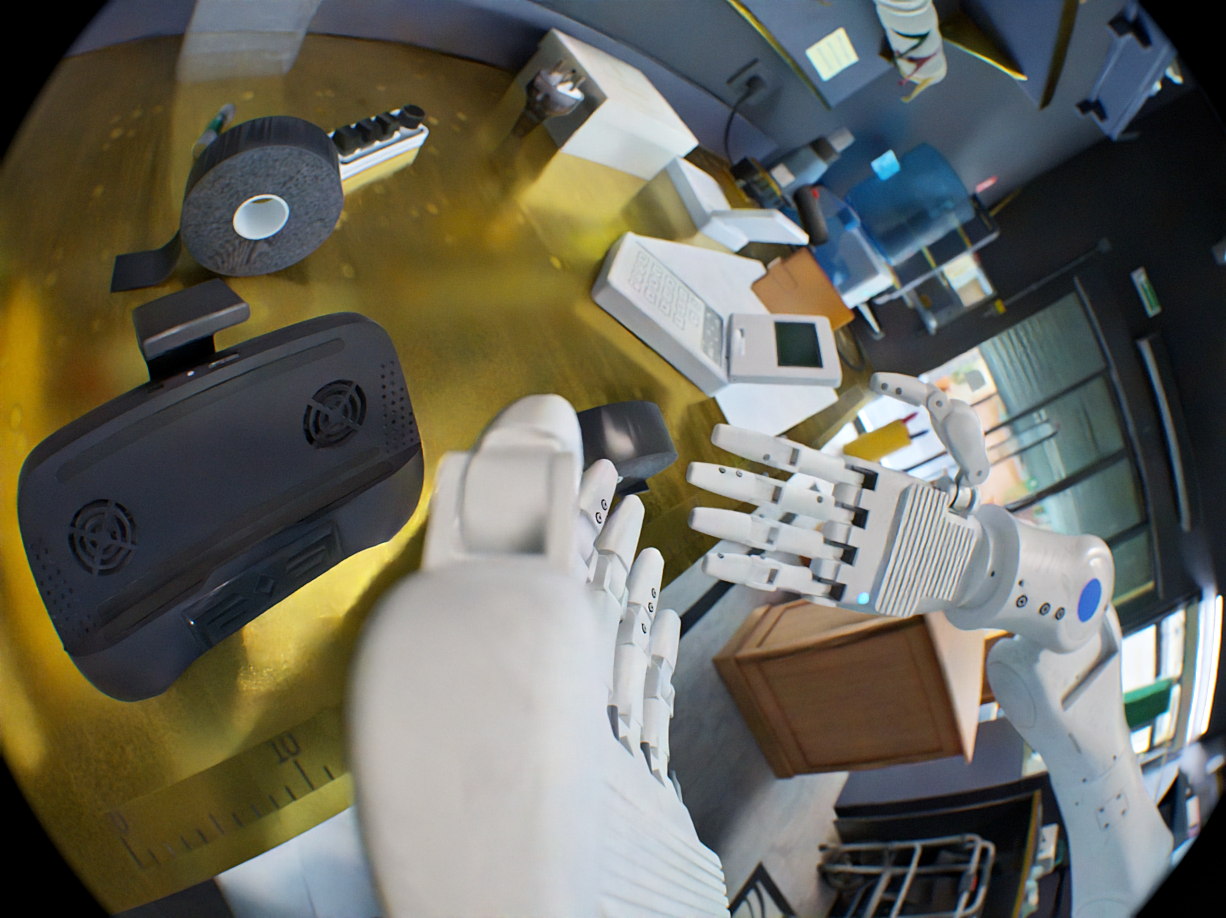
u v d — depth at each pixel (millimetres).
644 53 541
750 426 457
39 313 92
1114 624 200
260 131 130
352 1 259
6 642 52
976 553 227
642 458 210
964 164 1482
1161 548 1974
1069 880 693
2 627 53
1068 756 189
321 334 113
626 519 165
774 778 1575
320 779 136
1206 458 1601
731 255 627
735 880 1243
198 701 116
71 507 58
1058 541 205
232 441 100
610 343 364
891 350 3258
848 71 690
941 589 226
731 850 1298
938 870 1094
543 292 337
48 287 96
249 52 213
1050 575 196
